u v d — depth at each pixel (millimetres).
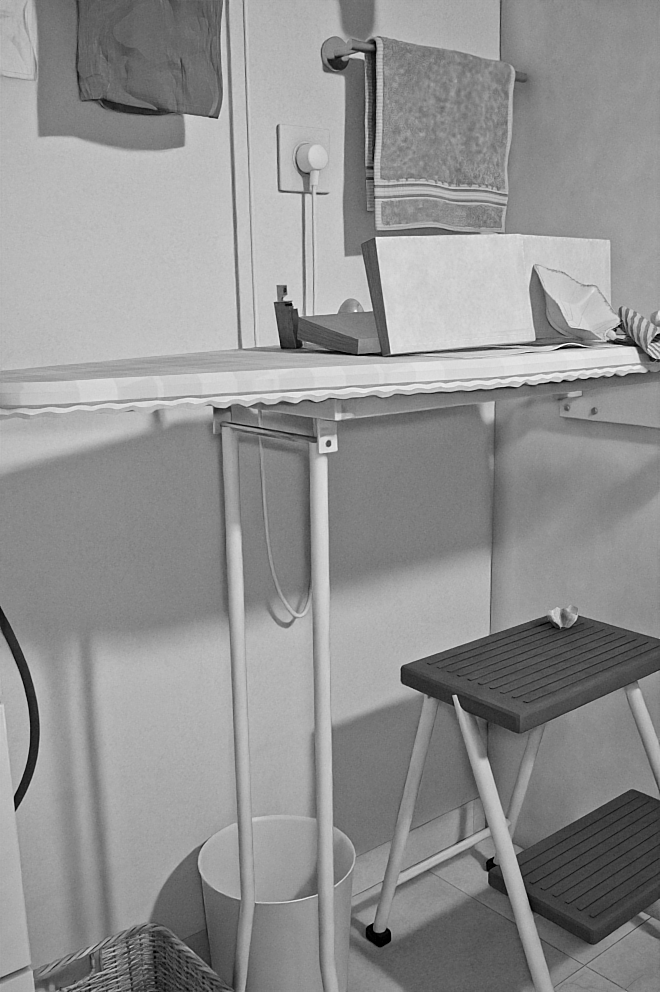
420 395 878
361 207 1362
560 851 1252
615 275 1388
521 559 1604
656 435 1375
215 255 1225
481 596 1657
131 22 1021
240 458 1298
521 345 1028
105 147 1110
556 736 1600
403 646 1554
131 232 1148
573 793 1588
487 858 1669
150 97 1048
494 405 1602
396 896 1568
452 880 1608
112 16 1011
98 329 1141
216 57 1095
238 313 1261
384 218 1299
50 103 1061
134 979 1195
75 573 1171
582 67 1377
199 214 1202
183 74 1062
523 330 962
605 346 991
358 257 1372
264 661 1378
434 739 1637
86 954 1144
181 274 1199
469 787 1718
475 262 933
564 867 1219
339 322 972
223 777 1363
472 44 1448
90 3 995
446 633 1614
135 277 1160
